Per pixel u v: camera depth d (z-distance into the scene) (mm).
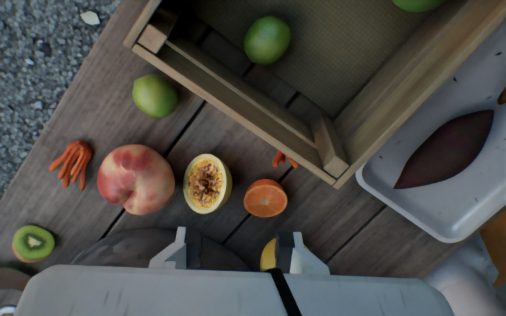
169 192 607
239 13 550
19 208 687
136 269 237
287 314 218
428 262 754
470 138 585
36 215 694
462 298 753
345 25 560
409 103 489
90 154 639
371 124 532
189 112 623
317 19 556
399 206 675
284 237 282
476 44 457
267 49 525
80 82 600
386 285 239
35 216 695
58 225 703
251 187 647
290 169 674
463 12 507
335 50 574
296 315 208
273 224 712
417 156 623
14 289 736
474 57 594
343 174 524
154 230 696
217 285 231
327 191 686
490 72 604
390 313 223
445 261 824
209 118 627
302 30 561
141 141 641
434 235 701
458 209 704
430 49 526
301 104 611
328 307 224
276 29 519
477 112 594
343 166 519
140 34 452
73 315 209
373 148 508
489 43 586
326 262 754
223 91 505
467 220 704
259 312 218
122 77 598
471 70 602
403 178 642
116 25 567
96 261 638
